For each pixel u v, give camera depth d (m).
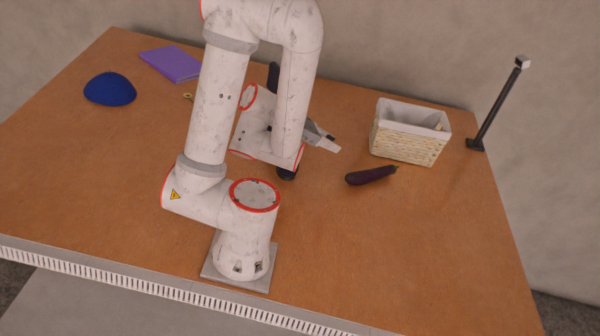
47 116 1.538
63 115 1.556
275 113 1.144
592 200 2.235
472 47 1.927
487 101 2.048
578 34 1.828
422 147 1.634
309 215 1.395
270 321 1.155
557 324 2.480
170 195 1.087
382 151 1.663
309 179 1.523
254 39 0.966
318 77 2.060
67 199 1.284
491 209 1.560
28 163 1.363
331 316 1.144
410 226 1.433
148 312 1.856
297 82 1.029
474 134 1.907
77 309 1.818
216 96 0.999
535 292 2.623
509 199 2.317
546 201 2.284
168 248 1.214
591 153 2.099
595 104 1.971
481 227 1.484
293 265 1.241
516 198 2.306
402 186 1.575
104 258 1.159
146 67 1.877
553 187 2.233
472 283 1.301
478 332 1.181
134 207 1.302
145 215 1.286
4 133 1.442
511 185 2.269
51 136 1.468
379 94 2.033
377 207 1.474
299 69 1.001
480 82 2.005
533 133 2.094
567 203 2.269
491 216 1.533
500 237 1.463
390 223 1.428
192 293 1.134
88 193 1.313
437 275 1.301
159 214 1.298
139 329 1.797
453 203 1.551
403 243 1.373
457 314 1.212
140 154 1.475
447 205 1.538
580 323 2.512
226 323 1.875
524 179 2.237
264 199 1.066
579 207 2.270
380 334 1.132
